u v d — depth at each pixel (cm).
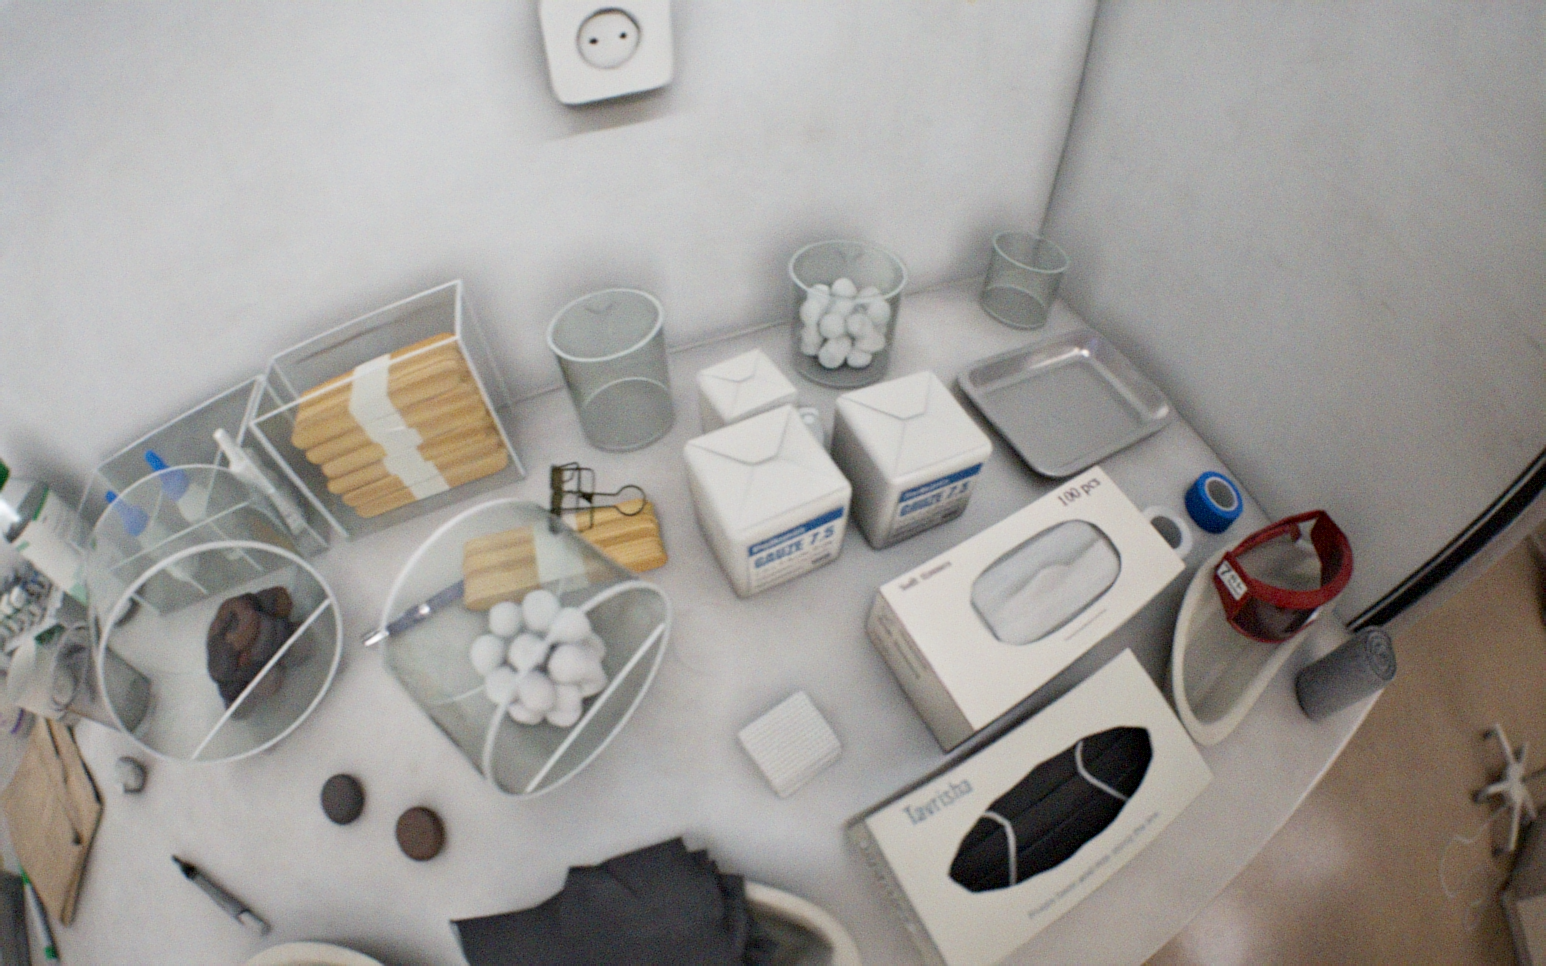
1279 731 31.5
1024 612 32.0
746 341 56.0
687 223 45.2
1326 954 76.2
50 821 19.4
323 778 30.0
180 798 26.4
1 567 26.6
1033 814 25.8
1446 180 18.0
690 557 41.7
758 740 32.5
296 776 29.7
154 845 23.3
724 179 43.3
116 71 14.1
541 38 29.2
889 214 52.1
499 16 26.9
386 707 33.7
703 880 24.4
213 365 33.1
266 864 25.3
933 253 58.1
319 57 22.9
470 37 27.1
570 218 40.6
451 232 37.0
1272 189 32.5
